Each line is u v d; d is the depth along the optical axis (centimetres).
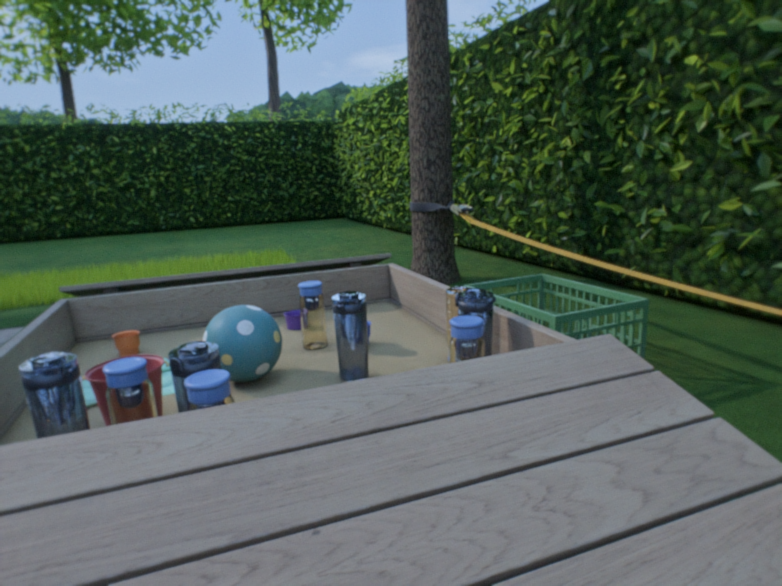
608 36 246.0
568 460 67.5
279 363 144.3
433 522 58.1
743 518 60.7
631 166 231.1
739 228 197.0
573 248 288.9
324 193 775.7
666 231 228.7
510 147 333.6
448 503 60.5
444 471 64.8
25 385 85.4
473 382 81.3
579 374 84.6
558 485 63.7
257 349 123.4
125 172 673.6
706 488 64.4
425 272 292.6
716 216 205.3
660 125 221.7
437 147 277.2
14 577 50.2
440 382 80.8
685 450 70.2
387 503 60.5
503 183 347.9
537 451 68.7
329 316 190.1
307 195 767.5
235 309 127.2
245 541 55.1
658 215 219.3
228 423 70.5
